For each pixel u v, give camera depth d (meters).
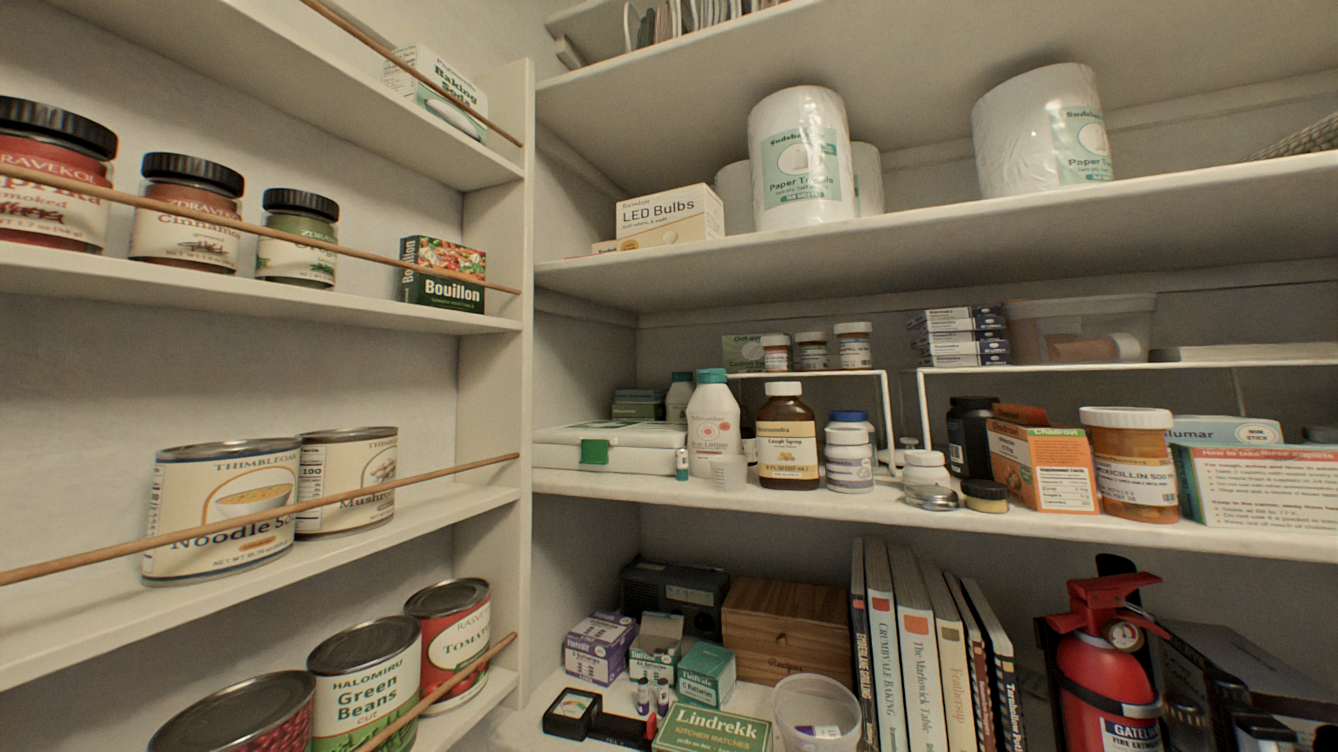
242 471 0.266
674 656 0.582
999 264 0.561
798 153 0.526
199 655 0.296
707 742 0.458
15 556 0.236
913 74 0.572
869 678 0.472
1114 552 0.618
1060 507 0.356
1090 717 0.394
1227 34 0.515
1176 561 0.594
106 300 0.266
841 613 0.581
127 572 0.267
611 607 0.760
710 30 0.500
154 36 0.286
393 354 0.439
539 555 0.607
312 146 0.387
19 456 0.239
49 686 0.242
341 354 0.394
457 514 0.381
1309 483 0.304
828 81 0.581
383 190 0.444
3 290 0.234
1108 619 0.403
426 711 0.376
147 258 0.257
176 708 0.285
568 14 0.704
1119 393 0.636
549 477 0.534
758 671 0.580
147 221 0.254
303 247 0.312
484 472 0.476
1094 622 0.410
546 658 0.603
